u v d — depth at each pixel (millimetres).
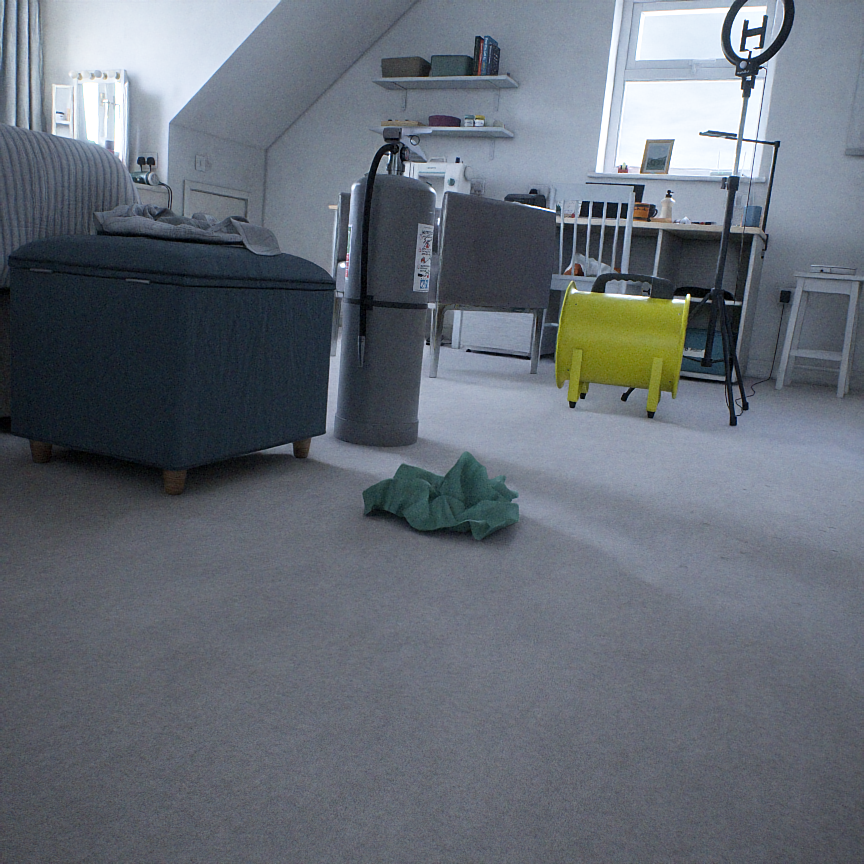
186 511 1348
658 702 854
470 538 1335
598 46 4706
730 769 744
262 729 743
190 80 4765
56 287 1441
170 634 911
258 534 1266
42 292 1457
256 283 1495
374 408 1949
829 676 949
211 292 1389
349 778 683
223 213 5426
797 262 4423
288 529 1302
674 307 2745
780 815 683
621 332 2744
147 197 4755
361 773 691
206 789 653
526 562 1244
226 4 4598
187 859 576
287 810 636
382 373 1934
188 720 747
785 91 4341
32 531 1194
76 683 793
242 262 1471
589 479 1815
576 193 3936
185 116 4901
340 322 5633
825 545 1468
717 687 898
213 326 1407
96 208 1813
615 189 3868
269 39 4688
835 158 4285
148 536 1215
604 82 4718
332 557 1194
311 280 1648
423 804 658
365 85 5342
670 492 1761
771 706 866
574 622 1038
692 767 742
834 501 1808
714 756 763
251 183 5633
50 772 657
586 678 893
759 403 3428
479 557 1248
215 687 808
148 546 1174
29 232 1666
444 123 4947
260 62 4829
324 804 647
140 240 1421
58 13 5111
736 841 646
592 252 4796
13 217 1622
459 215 3258
